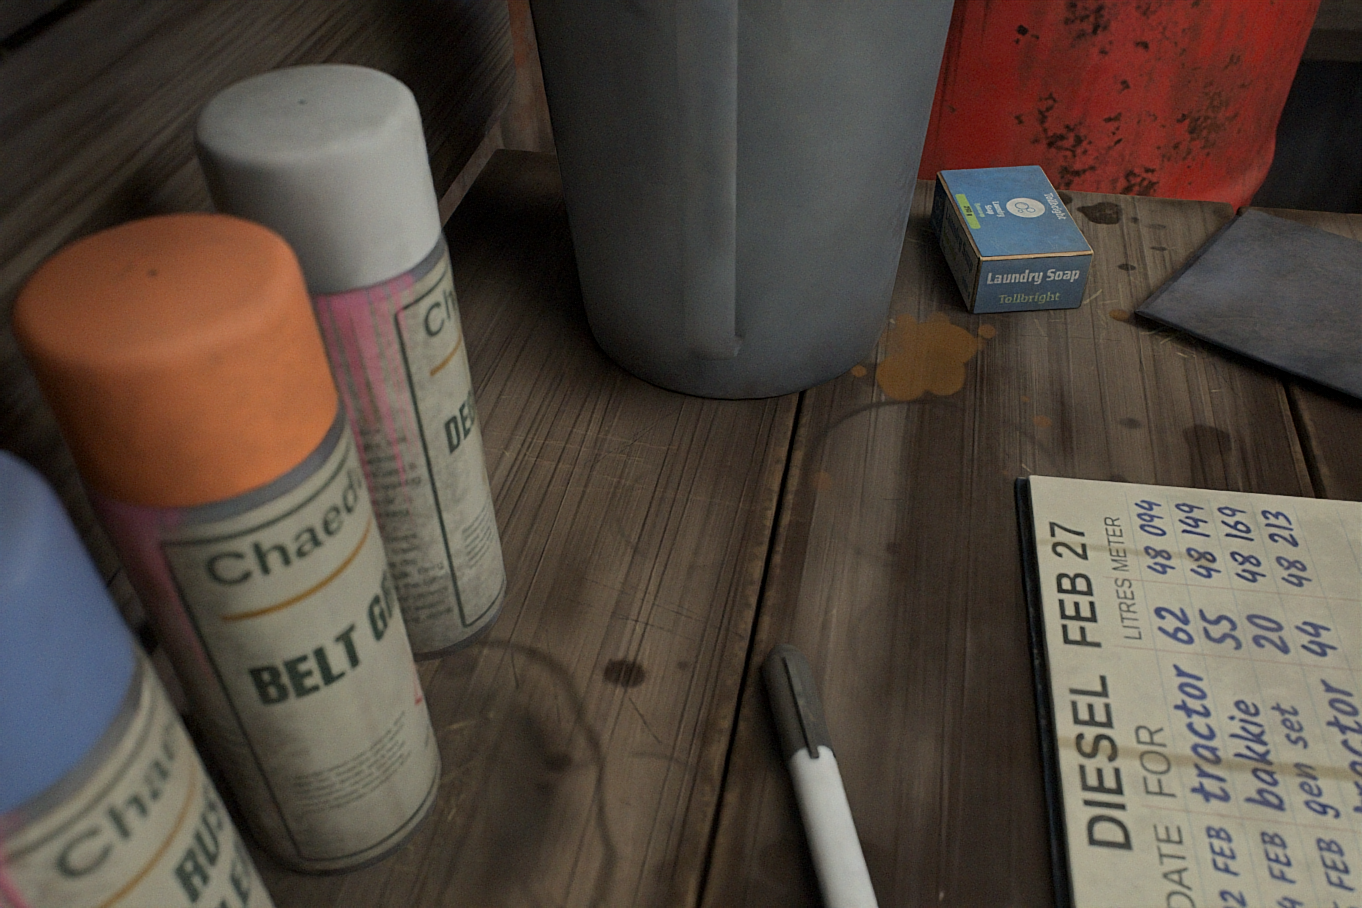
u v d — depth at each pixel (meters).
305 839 0.373
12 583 0.203
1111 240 0.680
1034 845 0.396
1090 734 0.418
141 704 0.241
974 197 0.649
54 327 0.257
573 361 0.602
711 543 0.503
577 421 0.566
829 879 0.372
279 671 0.319
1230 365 0.590
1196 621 0.455
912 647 0.460
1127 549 0.485
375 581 0.334
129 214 0.386
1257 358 0.579
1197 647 0.446
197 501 0.276
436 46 0.611
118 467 0.270
